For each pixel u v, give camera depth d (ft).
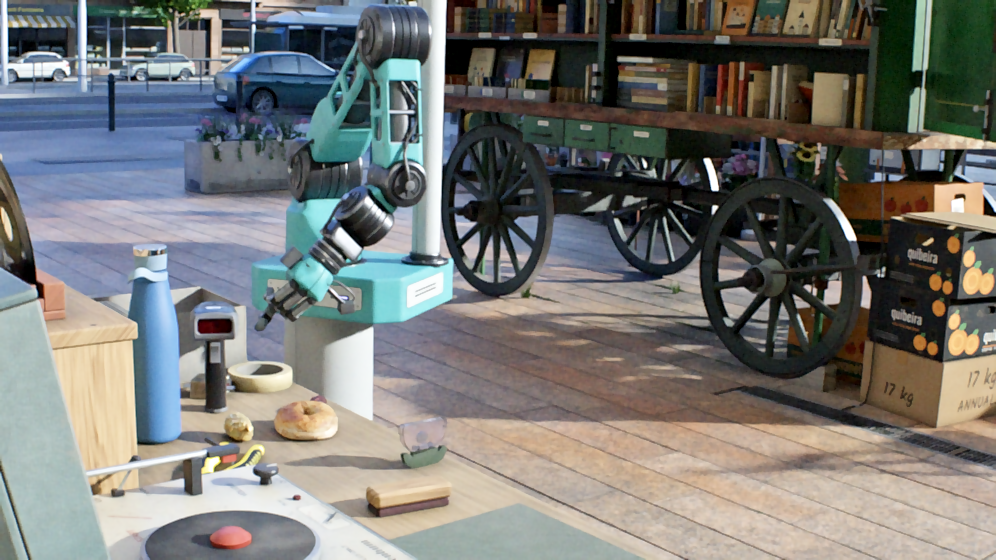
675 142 16.778
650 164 23.317
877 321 14.981
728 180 30.360
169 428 5.137
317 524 3.677
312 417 5.289
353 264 7.037
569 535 4.296
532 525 4.380
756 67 16.516
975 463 12.916
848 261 15.256
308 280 5.889
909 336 14.491
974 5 13.164
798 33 15.588
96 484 4.016
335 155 6.741
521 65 21.226
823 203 15.482
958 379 14.252
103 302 6.293
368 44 5.924
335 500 4.587
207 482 3.992
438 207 7.126
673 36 17.097
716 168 30.888
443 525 4.349
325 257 5.941
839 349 15.636
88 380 3.935
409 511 4.490
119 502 3.769
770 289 16.029
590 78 18.937
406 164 5.956
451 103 20.553
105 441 4.012
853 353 16.186
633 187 20.586
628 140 17.250
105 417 3.997
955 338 14.075
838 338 15.502
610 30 18.101
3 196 3.937
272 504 3.824
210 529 3.459
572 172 22.334
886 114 14.635
